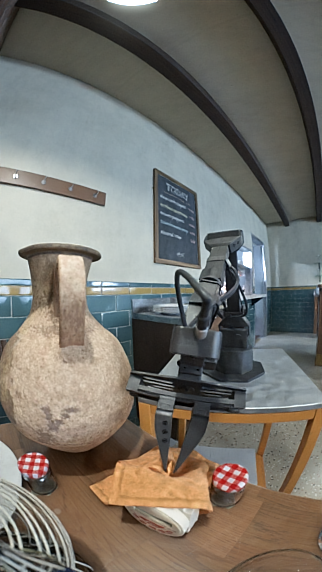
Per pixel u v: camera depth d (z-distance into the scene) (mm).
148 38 579
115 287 1162
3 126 593
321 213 2922
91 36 496
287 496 114
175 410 399
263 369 524
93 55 668
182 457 157
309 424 302
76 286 196
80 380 195
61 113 836
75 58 656
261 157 1908
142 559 55
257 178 2187
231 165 2172
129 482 129
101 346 243
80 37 481
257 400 370
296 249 3799
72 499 131
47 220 857
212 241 474
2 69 428
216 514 118
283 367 529
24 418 157
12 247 729
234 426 1133
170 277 1535
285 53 464
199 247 1835
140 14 370
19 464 131
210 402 200
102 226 1103
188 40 592
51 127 808
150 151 1427
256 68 741
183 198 1713
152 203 1422
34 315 235
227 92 1055
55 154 855
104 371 222
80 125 948
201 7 300
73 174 951
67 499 129
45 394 170
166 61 721
